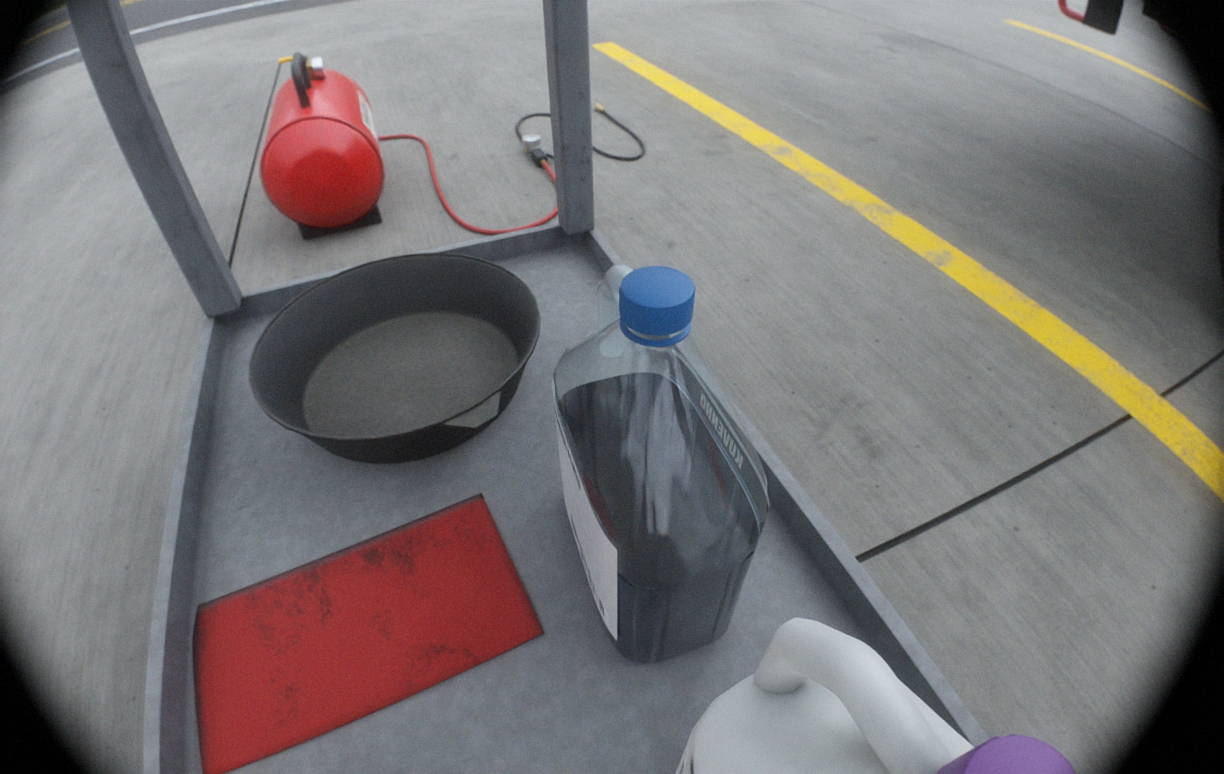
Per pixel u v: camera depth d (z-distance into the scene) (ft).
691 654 1.453
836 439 2.620
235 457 1.966
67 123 7.163
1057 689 1.740
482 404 1.789
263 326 2.530
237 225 4.371
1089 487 2.351
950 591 2.048
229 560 1.663
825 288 3.508
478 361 2.294
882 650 1.400
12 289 3.844
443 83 6.945
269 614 1.531
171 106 7.100
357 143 3.731
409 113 6.136
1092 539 2.159
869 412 2.738
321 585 1.602
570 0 2.116
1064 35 9.914
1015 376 2.892
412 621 1.523
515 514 1.781
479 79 7.009
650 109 5.989
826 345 3.111
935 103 6.199
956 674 1.821
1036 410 2.708
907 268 3.662
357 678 1.406
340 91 4.185
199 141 5.914
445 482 1.878
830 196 4.429
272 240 4.141
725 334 3.200
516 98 6.380
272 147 3.561
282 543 1.711
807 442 2.612
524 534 1.729
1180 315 3.262
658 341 1.039
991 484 2.397
